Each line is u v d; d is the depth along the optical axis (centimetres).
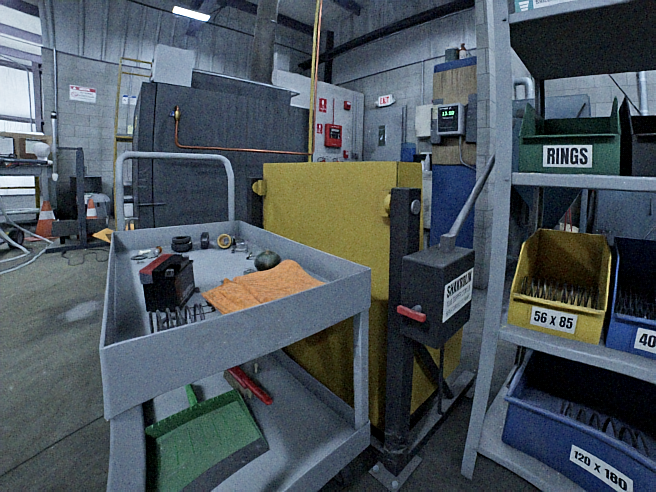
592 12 45.9
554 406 70.8
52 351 96.7
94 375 85.9
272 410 67.0
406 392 62.1
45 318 117.6
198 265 70.5
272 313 40.5
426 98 473.1
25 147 322.2
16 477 61.2
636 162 44.4
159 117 117.4
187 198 130.5
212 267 70.3
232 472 47.5
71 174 368.8
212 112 138.2
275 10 200.3
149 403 61.3
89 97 381.1
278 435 58.7
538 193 91.4
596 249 75.1
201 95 132.8
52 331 108.3
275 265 70.2
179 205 127.4
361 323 56.8
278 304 41.3
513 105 208.8
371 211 71.3
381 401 70.5
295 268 65.9
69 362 91.3
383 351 69.5
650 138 42.6
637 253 67.2
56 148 207.3
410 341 61.8
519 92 262.2
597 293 54.5
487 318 60.2
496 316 58.9
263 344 39.1
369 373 73.3
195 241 92.0
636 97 274.9
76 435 67.3
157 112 116.4
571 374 76.9
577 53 65.2
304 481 44.2
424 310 53.5
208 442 53.1
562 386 78.3
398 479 61.1
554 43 61.8
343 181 78.1
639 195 237.2
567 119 80.2
